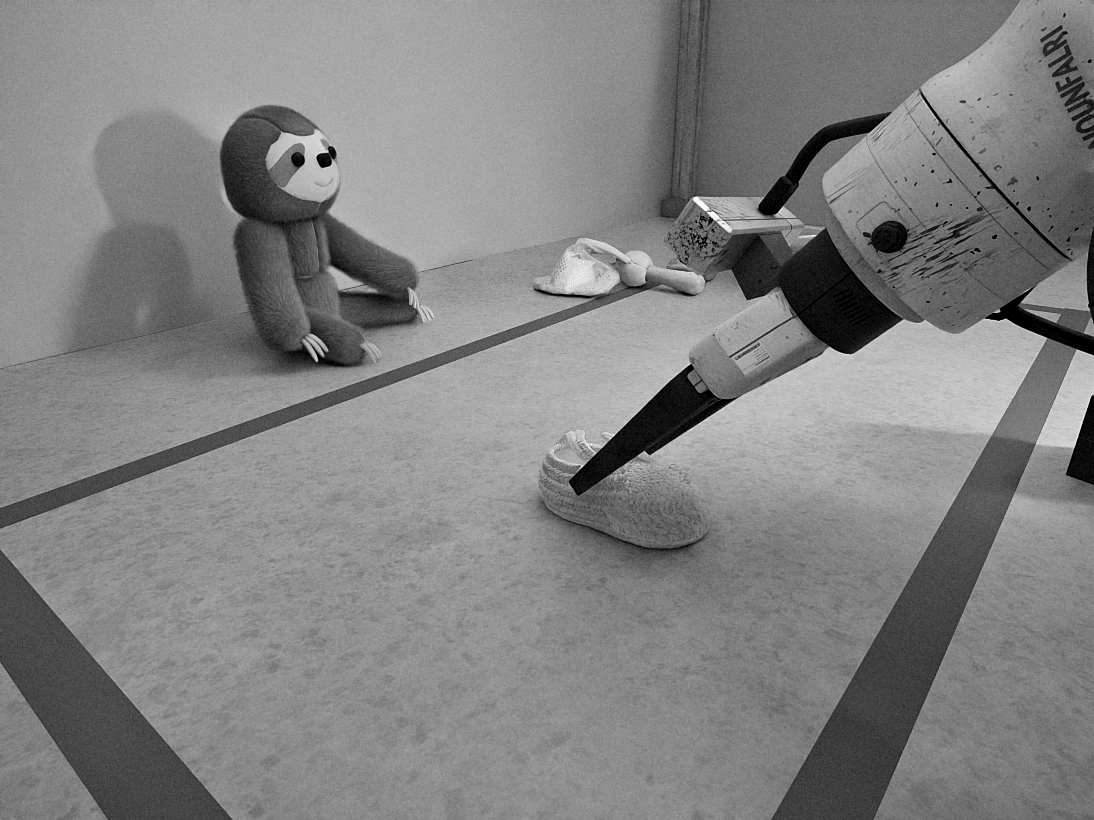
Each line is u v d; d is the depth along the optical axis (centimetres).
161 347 72.7
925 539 40.0
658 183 148.5
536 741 27.6
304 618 34.2
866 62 125.5
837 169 28.3
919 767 26.3
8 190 64.3
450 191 104.9
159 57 71.0
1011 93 23.2
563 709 29.0
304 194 65.3
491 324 79.3
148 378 64.5
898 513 42.5
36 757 27.1
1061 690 29.7
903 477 46.5
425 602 35.3
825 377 63.4
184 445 51.7
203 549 39.6
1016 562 37.9
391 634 33.2
